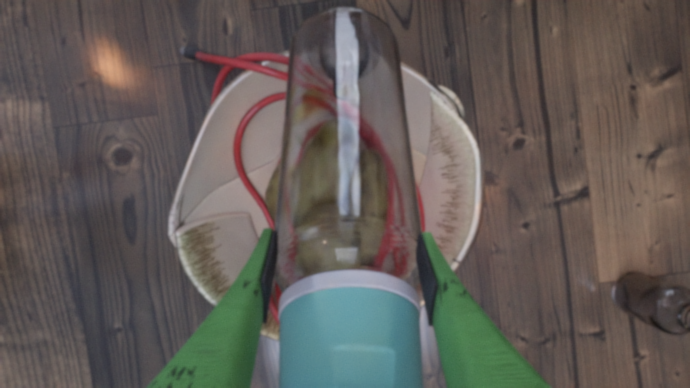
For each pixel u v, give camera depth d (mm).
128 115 464
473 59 465
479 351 120
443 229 430
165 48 462
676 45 466
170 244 470
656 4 465
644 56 467
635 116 469
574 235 473
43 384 474
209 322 126
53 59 461
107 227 468
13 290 470
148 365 475
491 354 119
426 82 400
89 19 460
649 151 470
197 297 472
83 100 463
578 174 471
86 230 468
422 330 476
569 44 465
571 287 475
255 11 461
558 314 476
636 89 468
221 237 432
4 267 469
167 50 462
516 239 473
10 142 464
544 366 479
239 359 117
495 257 473
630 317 477
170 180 467
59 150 465
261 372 476
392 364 149
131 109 464
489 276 474
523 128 468
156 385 107
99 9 459
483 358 118
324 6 461
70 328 472
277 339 408
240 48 462
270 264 156
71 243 469
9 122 463
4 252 468
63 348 473
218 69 463
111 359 474
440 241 429
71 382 474
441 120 412
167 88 463
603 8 464
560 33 465
